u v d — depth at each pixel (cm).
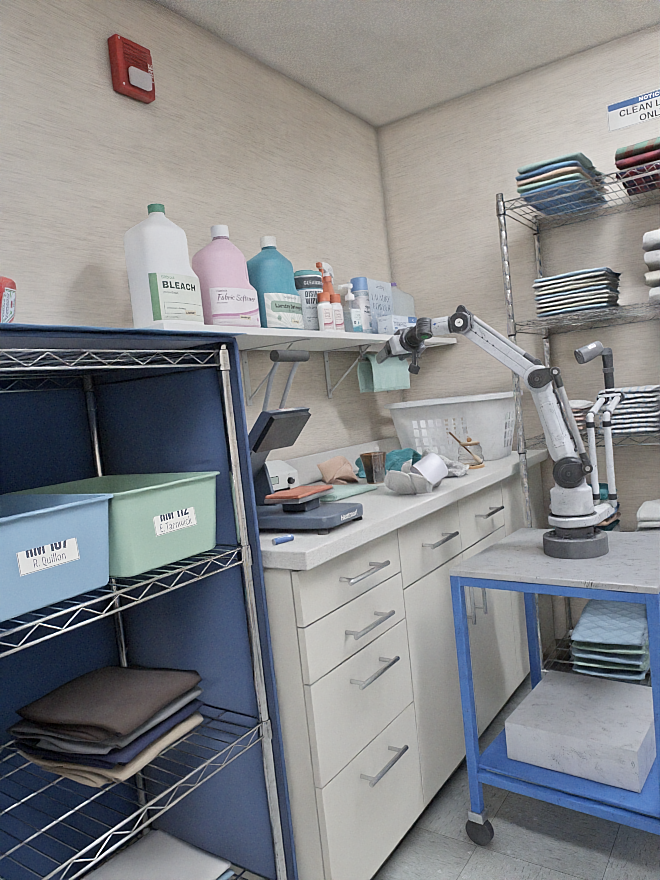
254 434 147.7
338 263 258.7
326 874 133.7
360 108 269.0
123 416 149.6
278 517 145.5
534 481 258.0
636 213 236.0
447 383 285.2
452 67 242.3
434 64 238.7
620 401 196.8
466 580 160.2
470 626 198.2
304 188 242.0
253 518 128.7
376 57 229.5
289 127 236.2
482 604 207.0
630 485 247.4
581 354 195.2
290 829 132.6
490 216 266.4
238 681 137.1
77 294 159.6
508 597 226.9
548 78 247.8
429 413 251.4
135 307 153.4
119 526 109.4
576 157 207.7
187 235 191.4
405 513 160.0
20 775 135.3
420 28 213.8
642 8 214.6
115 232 170.0
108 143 169.5
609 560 155.4
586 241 246.7
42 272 152.1
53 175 155.7
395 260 292.8
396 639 160.1
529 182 215.4
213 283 168.0
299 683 131.8
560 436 162.5
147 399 143.5
